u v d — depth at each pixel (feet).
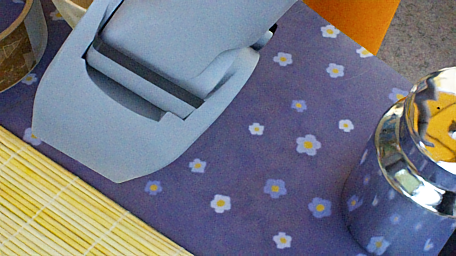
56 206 1.622
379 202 1.444
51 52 1.923
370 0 2.767
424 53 5.256
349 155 1.791
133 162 1.157
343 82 1.929
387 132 1.407
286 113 1.855
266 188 1.718
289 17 2.059
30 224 1.596
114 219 1.608
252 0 0.882
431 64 5.196
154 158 1.133
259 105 1.864
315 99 1.888
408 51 5.256
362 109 1.879
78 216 1.611
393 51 5.246
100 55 1.006
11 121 1.782
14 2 2.023
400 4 5.543
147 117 1.082
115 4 1.000
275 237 1.643
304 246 1.634
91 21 1.001
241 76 1.048
